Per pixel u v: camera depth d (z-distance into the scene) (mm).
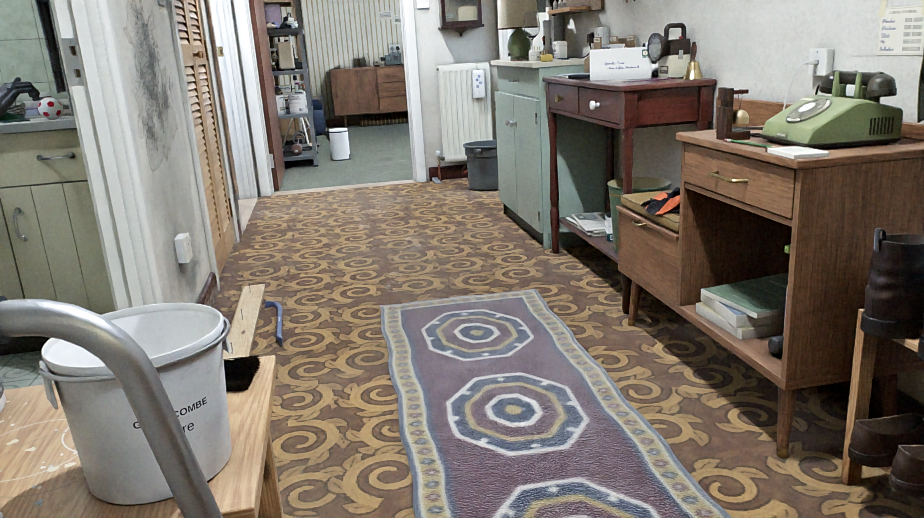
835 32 1831
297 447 1846
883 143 1558
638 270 2301
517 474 1666
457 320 2614
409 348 2397
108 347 496
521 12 3703
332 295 2979
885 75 1502
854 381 1501
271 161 5221
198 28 3519
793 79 1876
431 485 1644
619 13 3111
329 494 1643
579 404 1966
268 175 5141
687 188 1933
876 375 1626
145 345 786
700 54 2489
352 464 1756
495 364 2238
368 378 2209
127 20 2165
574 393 2028
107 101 1939
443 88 5108
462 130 5215
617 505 1535
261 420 832
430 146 5305
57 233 2438
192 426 688
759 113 2128
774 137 1641
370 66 9250
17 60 2617
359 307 2821
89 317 495
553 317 2588
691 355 2233
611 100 2470
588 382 2087
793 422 1824
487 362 2255
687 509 1509
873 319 1358
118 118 1957
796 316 1542
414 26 5039
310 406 2056
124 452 664
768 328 1811
